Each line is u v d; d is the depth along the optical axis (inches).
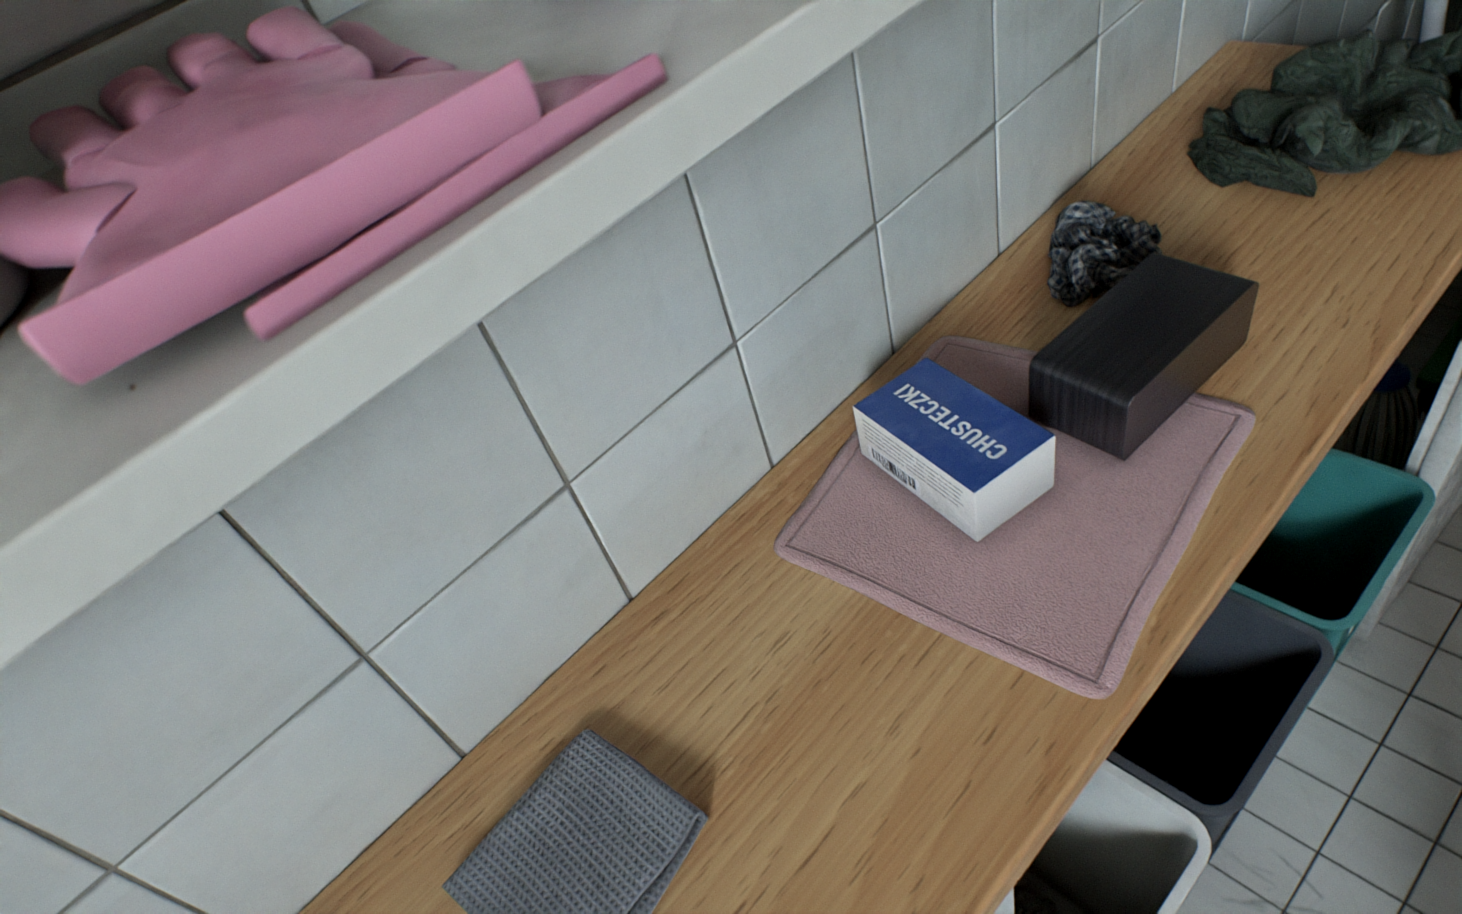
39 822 15.92
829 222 24.39
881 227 26.09
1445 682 53.18
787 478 26.49
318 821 20.39
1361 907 46.71
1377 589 40.69
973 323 29.11
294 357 7.01
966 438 23.02
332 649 18.78
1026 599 21.64
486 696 22.55
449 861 20.84
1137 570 21.40
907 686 20.92
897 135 24.89
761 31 9.03
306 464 16.73
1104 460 23.92
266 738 18.62
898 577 23.01
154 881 18.04
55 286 9.24
